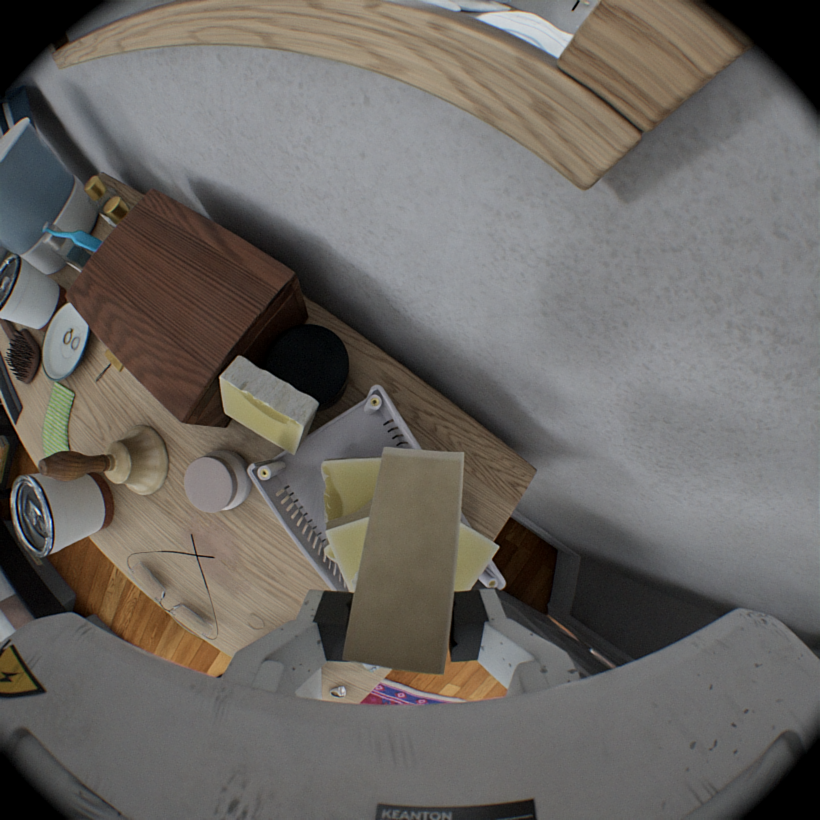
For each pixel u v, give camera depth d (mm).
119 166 264
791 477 87
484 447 356
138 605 869
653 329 115
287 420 229
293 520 258
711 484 163
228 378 216
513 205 111
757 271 52
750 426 100
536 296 156
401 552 78
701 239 63
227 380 215
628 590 784
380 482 91
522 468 364
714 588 316
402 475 92
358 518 210
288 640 64
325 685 308
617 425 206
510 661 63
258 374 229
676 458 178
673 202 61
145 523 281
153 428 289
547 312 161
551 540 1066
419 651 63
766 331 63
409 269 209
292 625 70
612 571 879
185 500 294
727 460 133
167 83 88
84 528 212
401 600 71
